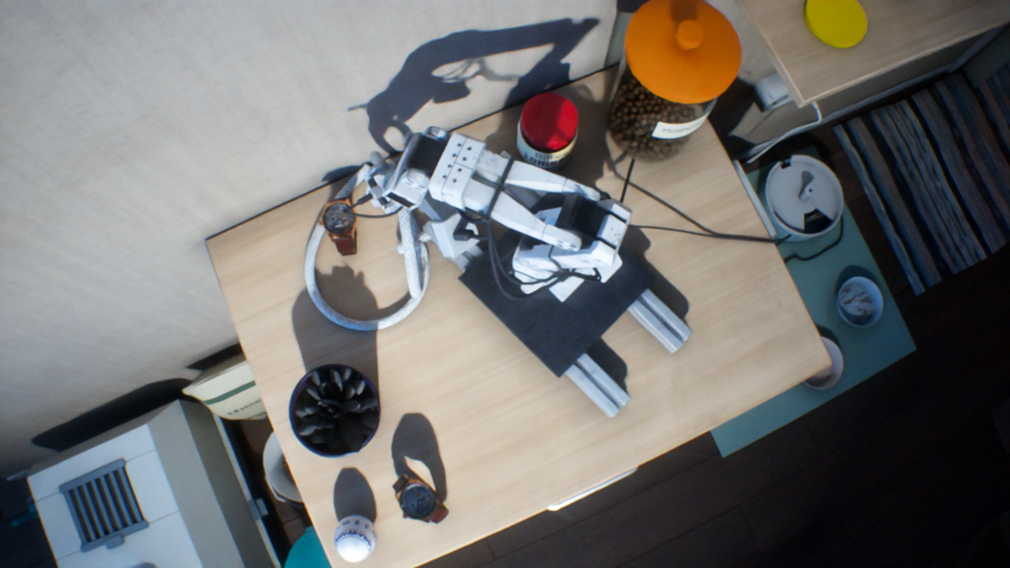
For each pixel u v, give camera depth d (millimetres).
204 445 1453
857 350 1751
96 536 1272
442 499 852
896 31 828
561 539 1663
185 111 637
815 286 1782
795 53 818
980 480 1686
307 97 717
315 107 742
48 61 481
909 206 1822
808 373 884
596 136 942
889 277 1792
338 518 846
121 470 1292
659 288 904
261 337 888
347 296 899
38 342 953
